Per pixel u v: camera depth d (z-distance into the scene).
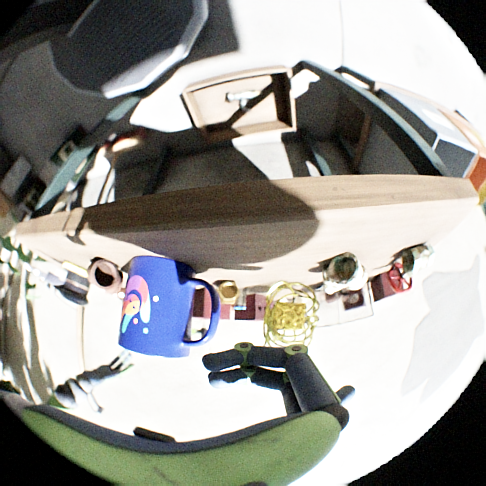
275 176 0.792
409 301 0.369
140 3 0.206
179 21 0.292
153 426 0.280
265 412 0.304
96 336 0.502
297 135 0.896
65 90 0.558
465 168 0.221
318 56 0.518
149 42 0.338
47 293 0.646
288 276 0.225
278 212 0.117
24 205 0.920
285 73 0.569
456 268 0.320
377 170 0.528
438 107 0.288
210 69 0.624
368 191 0.112
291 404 0.058
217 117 0.825
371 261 0.193
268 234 0.131
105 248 0.172
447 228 0.122
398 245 0.154
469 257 0.292
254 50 0.542
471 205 0.076
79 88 0.409
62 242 0.175
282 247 0.149
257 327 0.473
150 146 0.976
